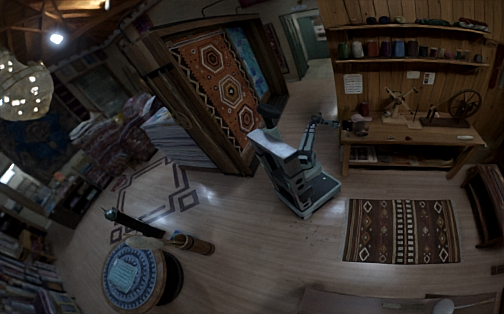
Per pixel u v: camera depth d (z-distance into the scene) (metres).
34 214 3.146
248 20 2.593
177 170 3.160
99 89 5.057
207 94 1.686
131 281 1.231
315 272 1.299
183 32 1.267
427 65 0.984
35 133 3.271
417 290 0.805
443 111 1.240
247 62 3.000
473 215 0.966
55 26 2.047
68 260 2.192
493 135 1.051
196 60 1.487
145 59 1.187
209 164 2.613
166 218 2.360
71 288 1.647
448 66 0.880
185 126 1.785
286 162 1.003
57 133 3.935
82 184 3.264
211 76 1.709
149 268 1.328
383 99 1.471
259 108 1.145
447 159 1.347
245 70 2.292
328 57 5.618
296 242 1.592
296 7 2.759
